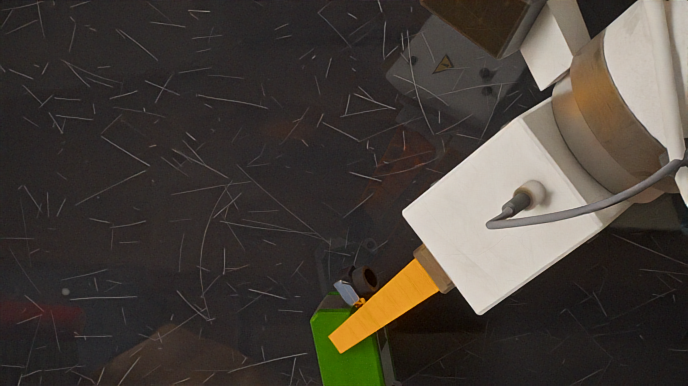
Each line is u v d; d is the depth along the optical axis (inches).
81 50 27.62
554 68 23.47
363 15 27.37
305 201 28.86
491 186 23.08
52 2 27.25
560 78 24.21
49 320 29.88
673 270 29.49
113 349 30.15
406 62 27.74
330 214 28.97
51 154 28.45
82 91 27.94
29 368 30.32
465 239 23.70
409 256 29.34
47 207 28.89
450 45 27.61
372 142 28.38
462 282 24.01
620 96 21.89
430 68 27.79
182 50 27.63
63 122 28.19
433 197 23.79
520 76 27.86
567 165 22.53
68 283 29.55
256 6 27.29
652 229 29.13
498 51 23.00
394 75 27.84
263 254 29.31
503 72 27.82
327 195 28.81
